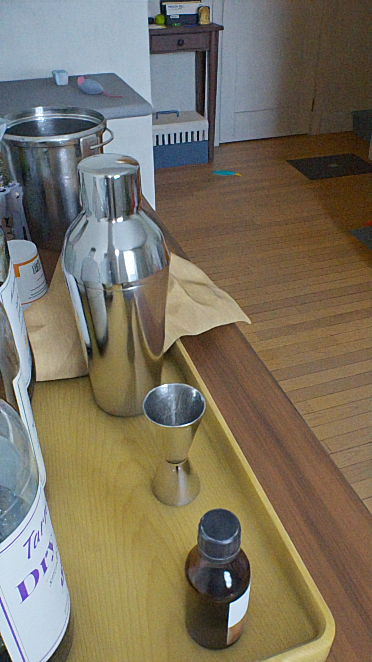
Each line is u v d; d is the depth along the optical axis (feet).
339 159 12.150
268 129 13.189
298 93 12.955
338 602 1.218
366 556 1.307
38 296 2.143
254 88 12.549
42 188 2.362
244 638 1.132
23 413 1.185
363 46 12.793
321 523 1.381
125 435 1.589
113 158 1.300
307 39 12.284
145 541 1.314
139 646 1.120
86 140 2.282
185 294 1.966
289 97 12.938
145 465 1.500
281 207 10.117
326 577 1.265
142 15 4.954
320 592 1.237
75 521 1.359
